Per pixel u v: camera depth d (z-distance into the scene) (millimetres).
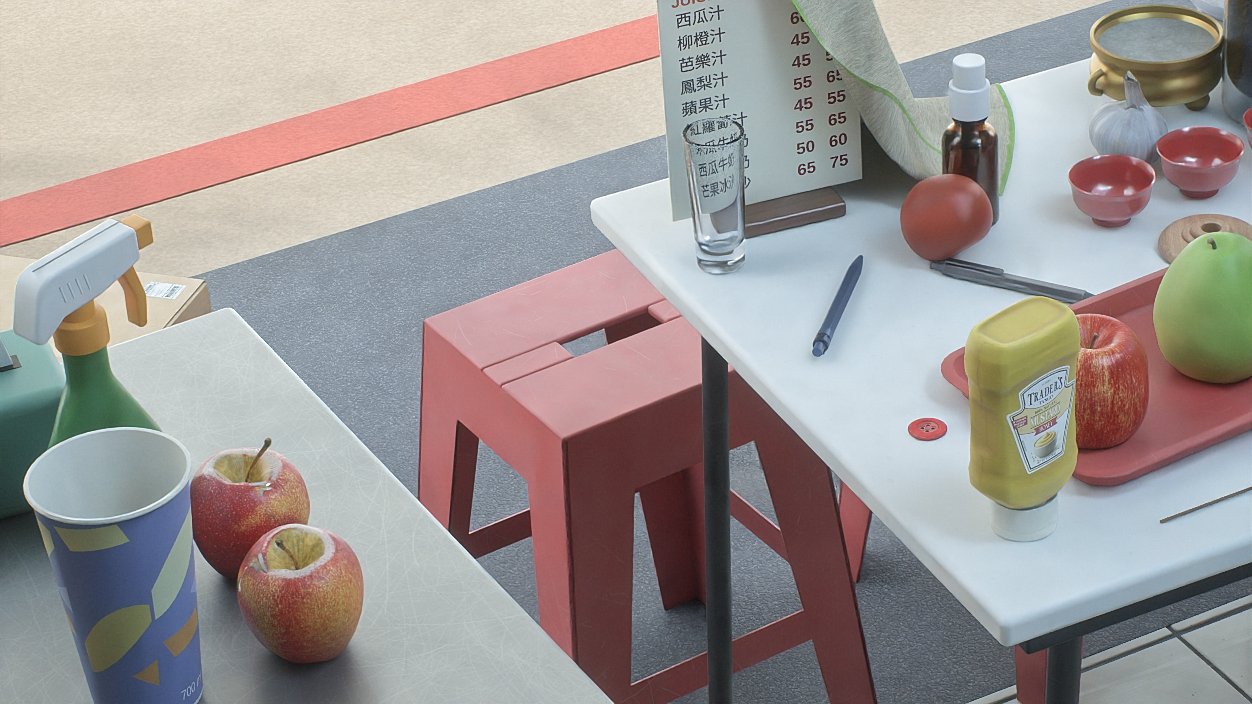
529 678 1895
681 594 3157
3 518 2070
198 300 3040
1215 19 2466
